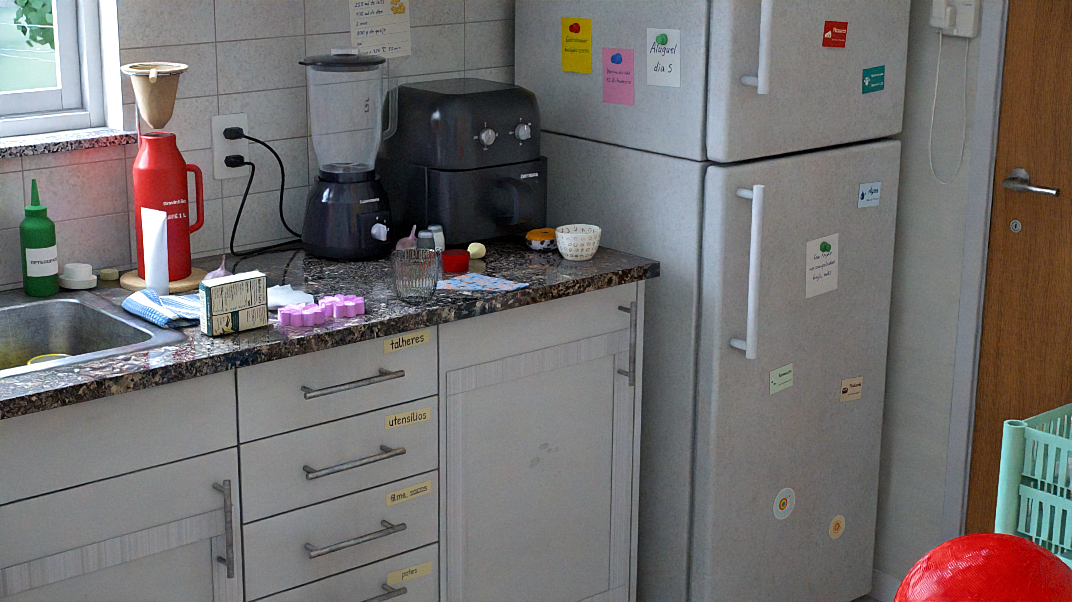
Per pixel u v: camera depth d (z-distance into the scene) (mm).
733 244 3284
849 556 3752
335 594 2978
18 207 3020
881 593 3887
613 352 3308
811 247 3442
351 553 2983
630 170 3418
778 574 3595
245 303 2783
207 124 3236
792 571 3626
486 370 3099
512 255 3325
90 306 2934
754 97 3237
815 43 3321
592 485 3351
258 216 3353
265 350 2727
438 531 3114
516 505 3225
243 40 3250
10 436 2510
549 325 3184
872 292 3608
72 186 3080
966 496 3668
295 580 2914
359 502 2971
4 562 2546
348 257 3250
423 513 3074
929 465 3729
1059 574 1754
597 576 3415
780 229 3367
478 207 3315
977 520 3656
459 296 3023
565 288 3136
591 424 3313
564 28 3496
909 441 3761
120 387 2568
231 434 2765
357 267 3220
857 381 3637
